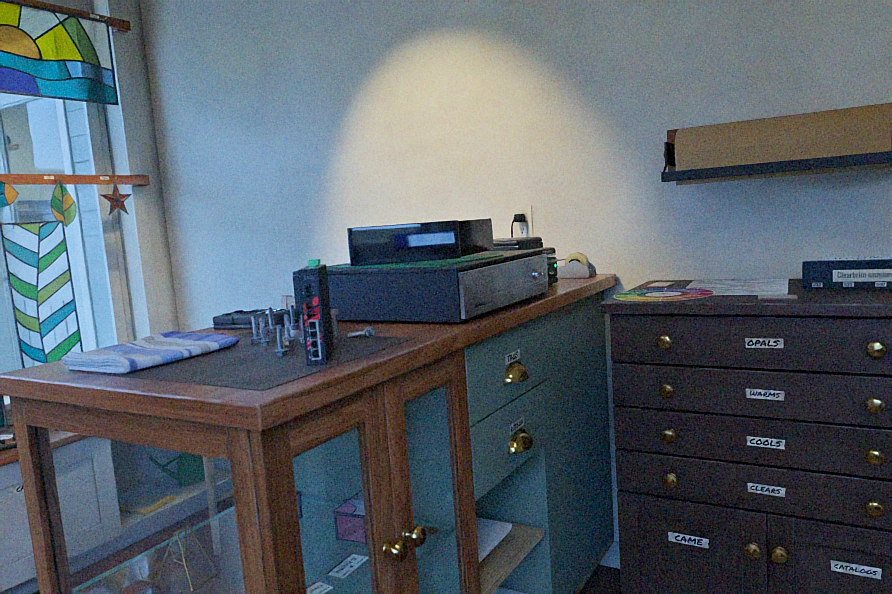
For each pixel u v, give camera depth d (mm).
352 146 2444
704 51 1809
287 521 885
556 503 1720
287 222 2656
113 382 1005
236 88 2693
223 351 1189
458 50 2176
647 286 1819
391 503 1081
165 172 2980
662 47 1861
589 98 1984
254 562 880
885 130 1501
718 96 1808
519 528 1693
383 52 2321
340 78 2428
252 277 2798
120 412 985
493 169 2173
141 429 965
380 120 2366
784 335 1413
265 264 2749
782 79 1726
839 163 1538
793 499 1450
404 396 1111
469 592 1298
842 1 1638
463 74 2179
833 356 1373
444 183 2272
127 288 2976
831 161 1546
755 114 1769
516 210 2148
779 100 1736
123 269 2961
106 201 2903
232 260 2844
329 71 2448
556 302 1617
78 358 1104
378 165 2398
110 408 976
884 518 1368
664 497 1602
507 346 1434
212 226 2876
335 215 2529
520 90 2088
